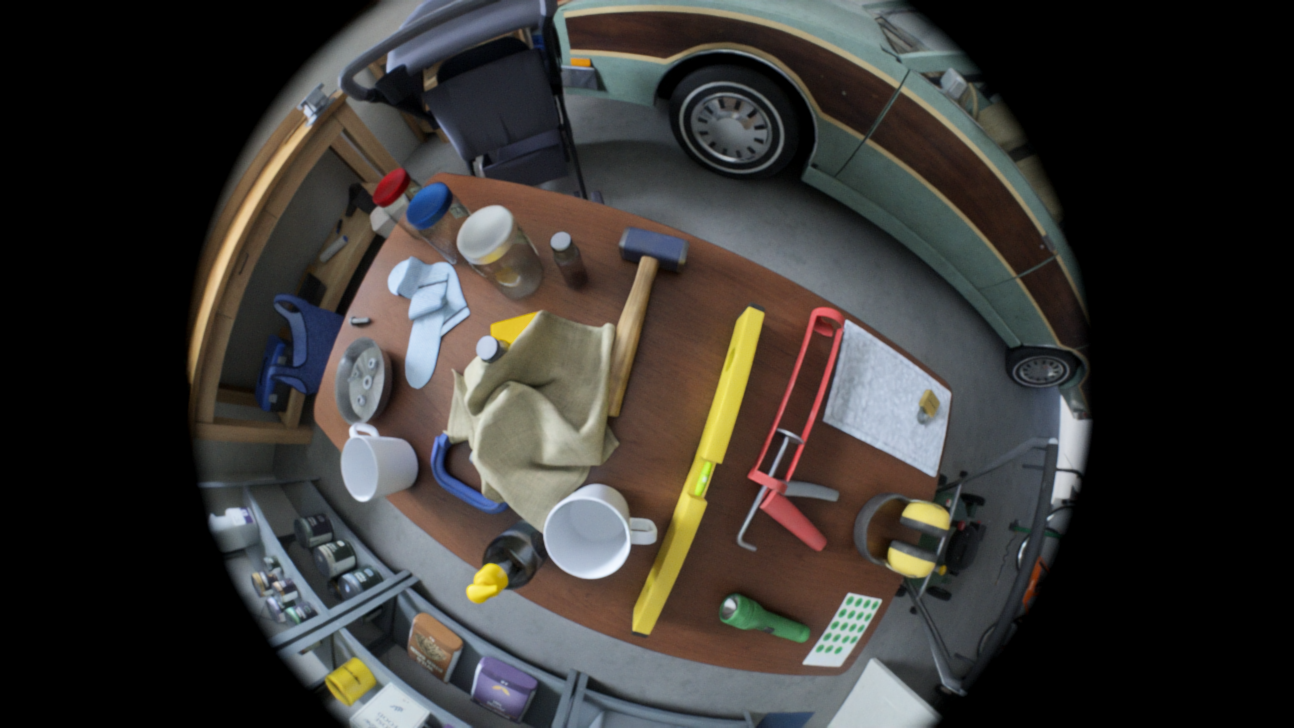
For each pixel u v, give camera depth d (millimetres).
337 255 1072
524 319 389
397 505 357
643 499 362
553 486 344
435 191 306
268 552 469
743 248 1233
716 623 327
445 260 426
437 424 380
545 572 344
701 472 328
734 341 375
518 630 951
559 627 959
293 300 722
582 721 752
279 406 862
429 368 391
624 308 405
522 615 967
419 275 419
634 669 917
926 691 702
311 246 1048
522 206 441
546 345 364
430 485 364
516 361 313
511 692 706
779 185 1308
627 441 375
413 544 1012
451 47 337
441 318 403
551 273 416
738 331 369
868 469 361
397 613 833
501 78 510
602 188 1299
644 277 382
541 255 422
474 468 369
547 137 1128
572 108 1441
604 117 1413
